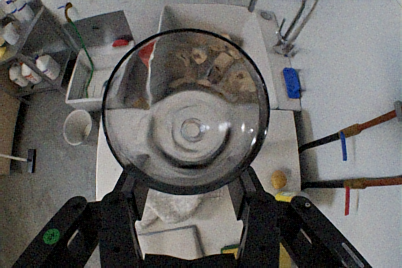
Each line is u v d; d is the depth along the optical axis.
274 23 0.775
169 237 0.457
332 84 0.471
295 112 0.682
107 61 1.505
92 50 1.413
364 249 0.282
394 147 0.248
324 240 0.052
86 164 1.416
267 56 0.716
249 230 0.056
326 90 0.506
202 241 0.467
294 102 0.671
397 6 0.160
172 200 0.441
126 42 1.395
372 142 0.320
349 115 0.406
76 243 0.064
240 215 0.091
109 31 1.285
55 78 1.251
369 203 0.308
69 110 1.524
